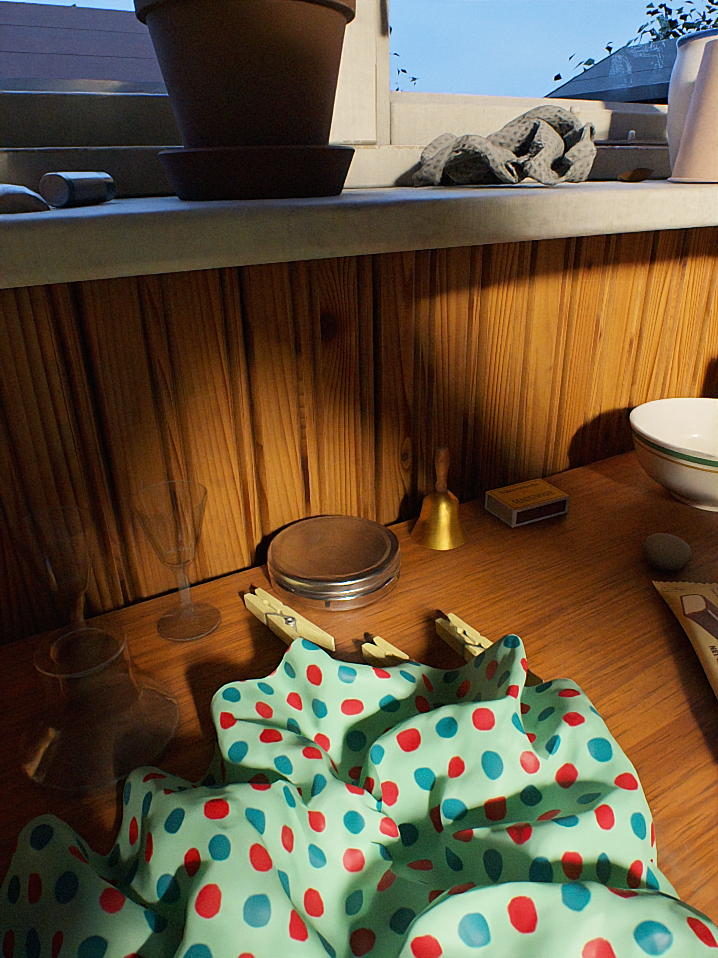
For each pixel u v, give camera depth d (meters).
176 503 0.428
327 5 0.298
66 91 0.416
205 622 0.397
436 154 0.406
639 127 0.652
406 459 0.512
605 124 0.629
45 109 0.404
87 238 0.234
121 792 0.287
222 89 0.301
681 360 0.646
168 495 0.424
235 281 0.395
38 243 0.227
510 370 0.538
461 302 0.485
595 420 0.614
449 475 0.542
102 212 0.239
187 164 0.314
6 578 0.389
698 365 0.665
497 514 0.509
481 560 0.453
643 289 0.582
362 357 0.462
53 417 0.370
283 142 0.317
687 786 0.283
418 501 0.535
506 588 0.422
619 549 0.462
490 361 0.520
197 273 0.382
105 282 0.359
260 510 0.466
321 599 0.398
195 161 0.311
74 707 0.335
